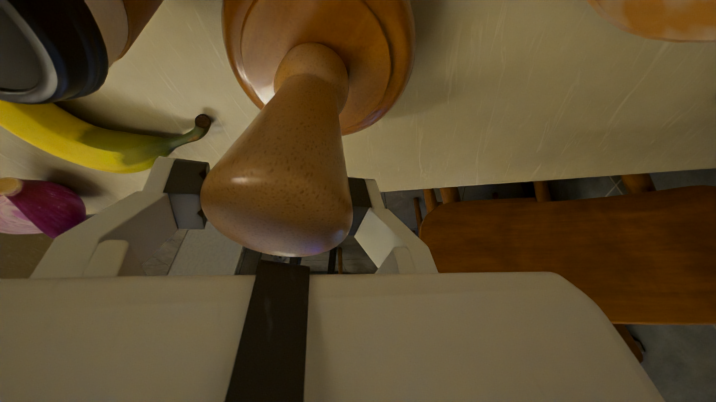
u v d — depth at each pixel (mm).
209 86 198
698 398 649
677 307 372
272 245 88
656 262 398
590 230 440
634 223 427
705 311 362
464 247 453
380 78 136
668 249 401
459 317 69
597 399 66
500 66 175
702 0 103
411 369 57
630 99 188
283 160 68
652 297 383
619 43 161
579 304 84
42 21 72
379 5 114
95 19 84
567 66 173
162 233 84
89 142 212
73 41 80
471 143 226
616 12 97
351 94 144
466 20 156
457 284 76
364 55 128
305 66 110
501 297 77
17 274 1476
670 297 378
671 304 375
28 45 77
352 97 146
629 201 443
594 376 69
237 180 67
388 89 144
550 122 205
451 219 476
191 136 219
